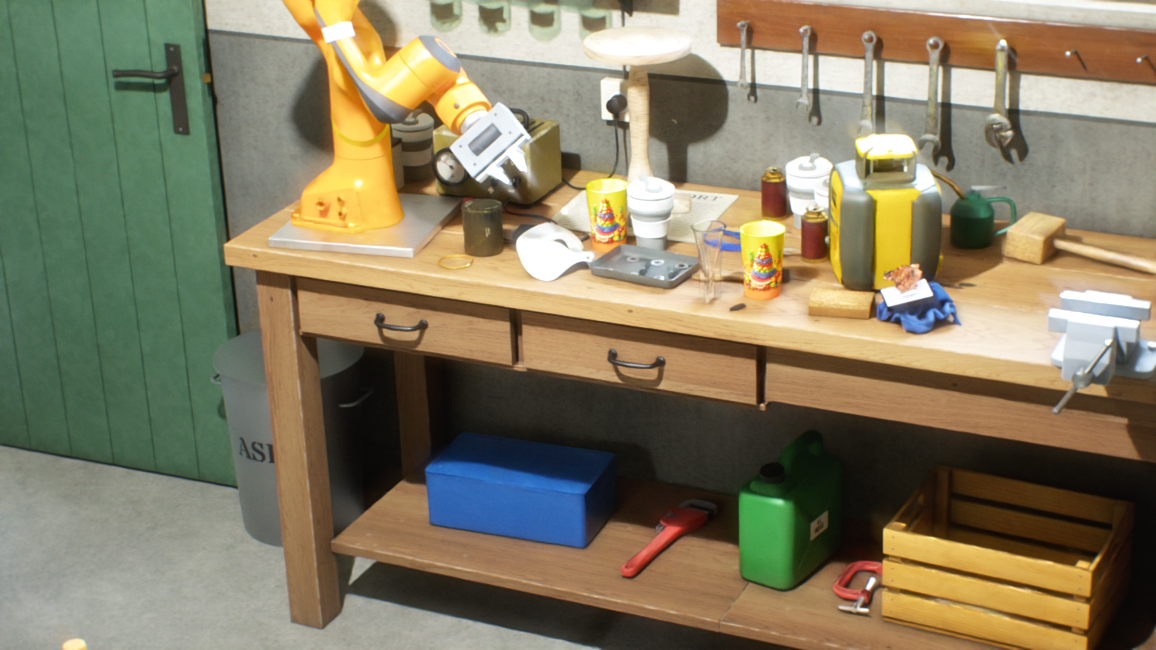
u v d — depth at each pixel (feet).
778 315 12.513
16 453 17.709
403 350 13.795
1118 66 13.110
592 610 15.100
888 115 13.923
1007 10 13.329
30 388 17.443
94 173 16.342
